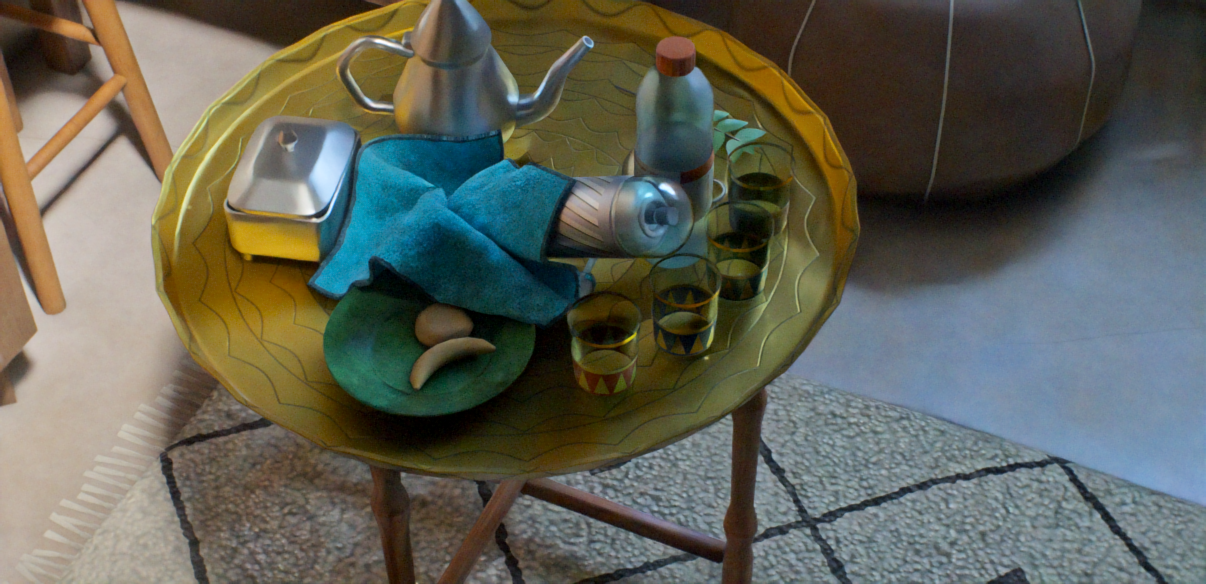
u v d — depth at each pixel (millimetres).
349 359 1503
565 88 1754
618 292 1569
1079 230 2207
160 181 2288
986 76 2046
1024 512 1913
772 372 1502
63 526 1931
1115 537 1887
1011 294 2137
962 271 2163
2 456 1997
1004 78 2049
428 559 1883
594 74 1768
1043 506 1917
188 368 2080
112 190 2284
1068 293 2136
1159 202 2237
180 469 1970
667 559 1878
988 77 2046
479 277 1518
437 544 1894
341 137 1596
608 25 1816
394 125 1722
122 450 1997
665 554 1882
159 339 2111
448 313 1524
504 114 1642
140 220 2246
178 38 2488
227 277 1589
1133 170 2277
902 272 2164
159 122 2224
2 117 1970
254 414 2020
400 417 1478
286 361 1522
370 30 1801
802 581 1856
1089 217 2222
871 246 2194
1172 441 1984
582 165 1679
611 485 1944
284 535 1908
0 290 1897
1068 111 2111
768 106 1731
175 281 1583
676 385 1497
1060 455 1973
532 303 1506
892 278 2157
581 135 1708
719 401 1484
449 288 1527
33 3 2366
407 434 1466
